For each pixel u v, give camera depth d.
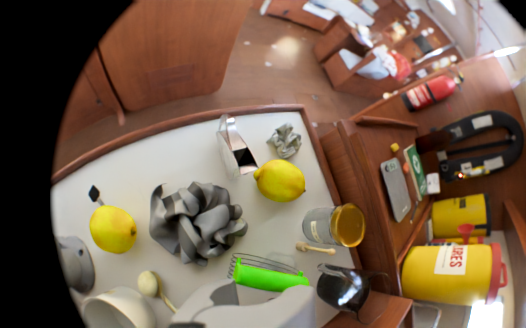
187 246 0.173
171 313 0.155
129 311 0.075
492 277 0.189
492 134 0.439
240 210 0.265
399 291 0.360
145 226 0.165
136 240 0.149
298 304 0.098
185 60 0.532
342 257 0.403
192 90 0.815
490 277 0.197
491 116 0.382
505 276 0.184
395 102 0.803
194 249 0.180
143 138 0.171
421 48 1.870
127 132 0.555
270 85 1.334
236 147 0.197
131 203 0.152
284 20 1.626
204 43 0.499
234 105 1.106
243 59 1.176
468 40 0.844
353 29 1.311
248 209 0.287
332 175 0.427
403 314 0.272
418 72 2.318
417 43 1.864
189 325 0.050
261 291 0.270
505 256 0.350
